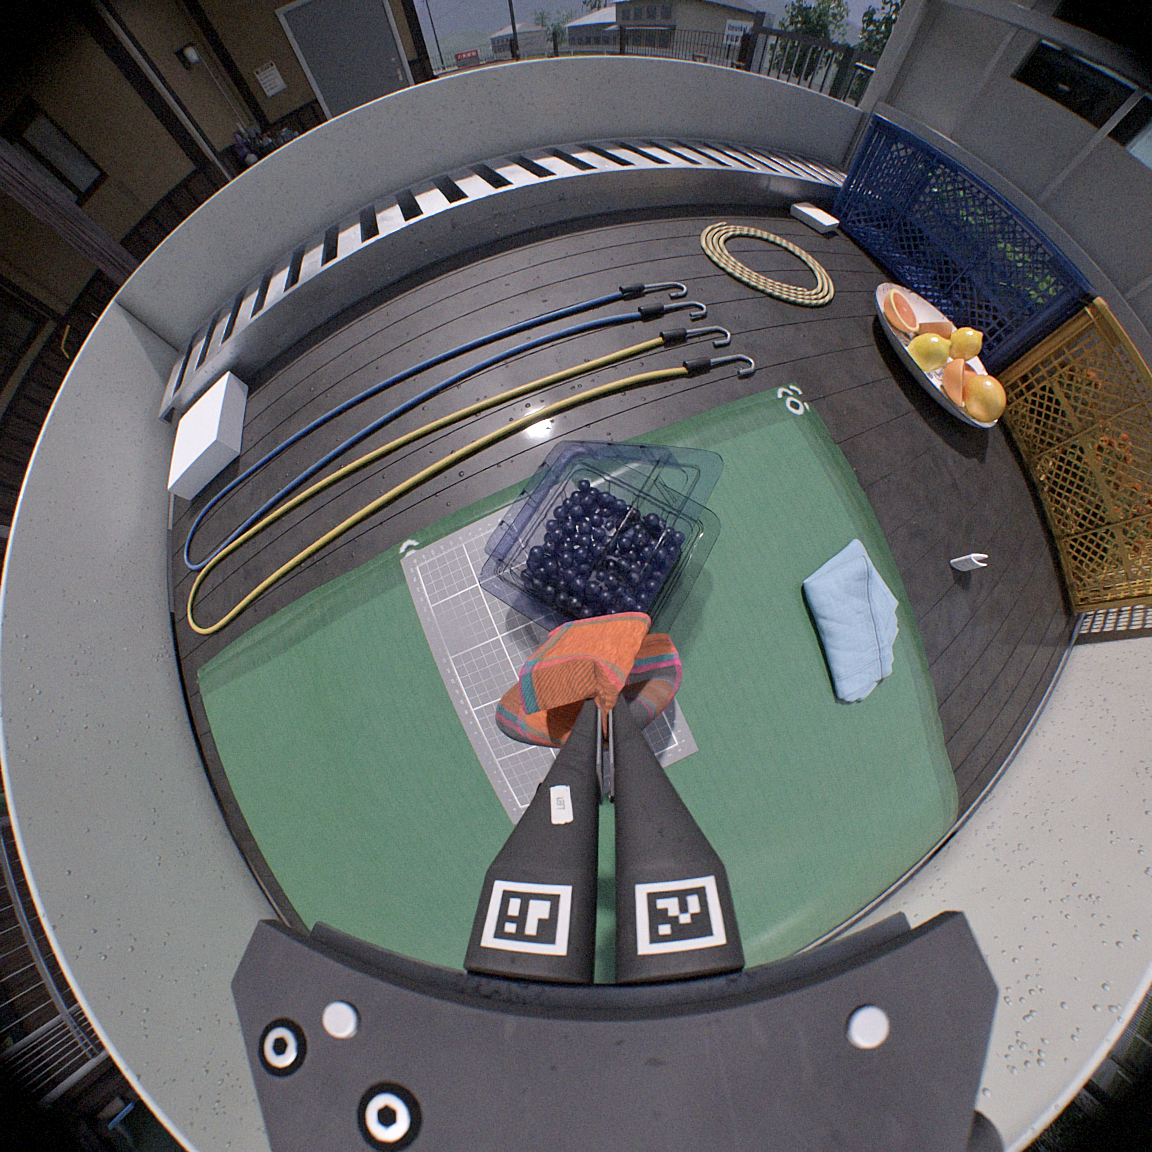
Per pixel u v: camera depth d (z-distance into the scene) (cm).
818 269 38.8
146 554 30.1
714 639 30.4
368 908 25.7
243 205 23.2
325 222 37.8
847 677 27.5
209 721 30.5
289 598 33.0
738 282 38.6
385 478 34.8
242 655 31.9
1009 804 18.0
